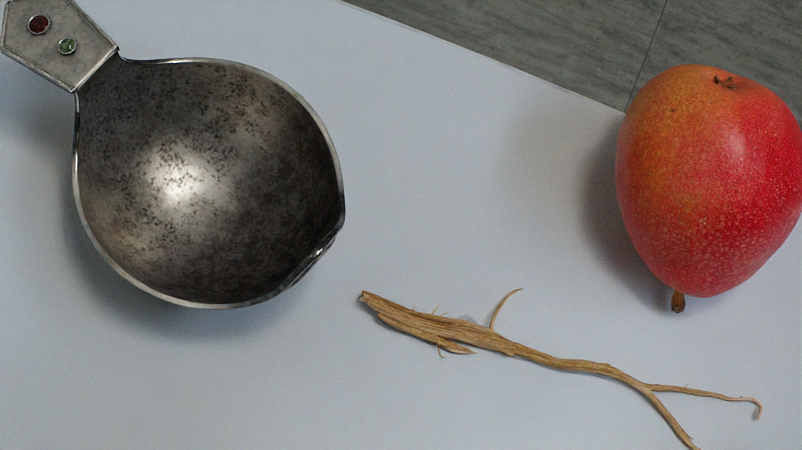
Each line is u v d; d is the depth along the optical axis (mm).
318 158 571
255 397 582
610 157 597
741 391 576
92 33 551
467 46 1400
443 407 579
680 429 571
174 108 587
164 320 589
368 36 611
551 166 597
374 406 580
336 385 582
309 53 610
